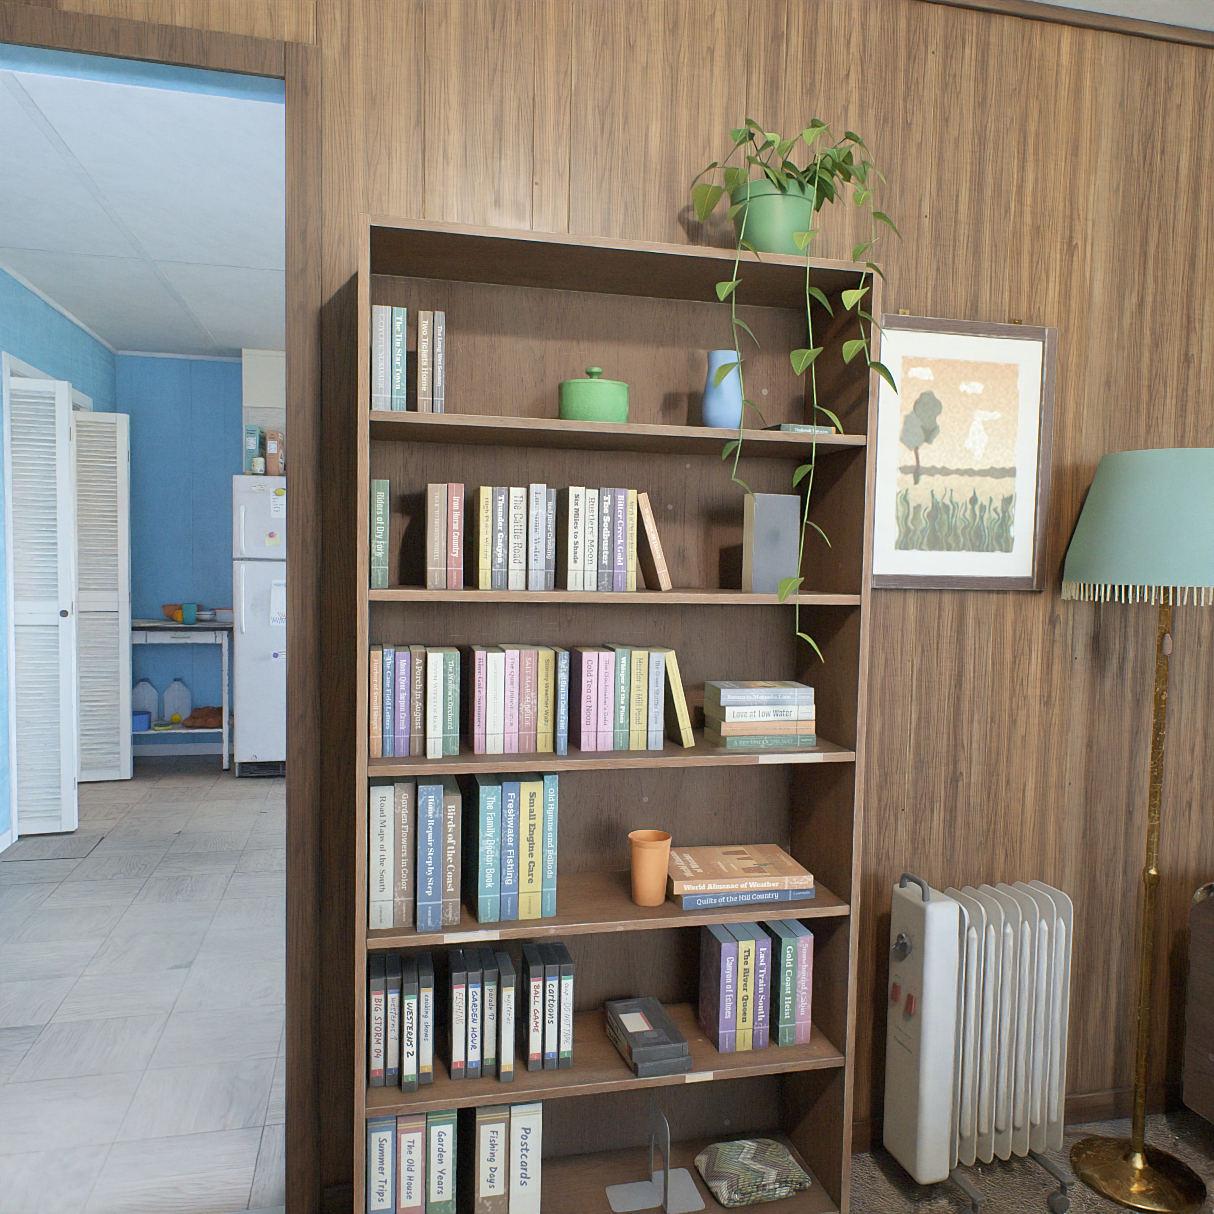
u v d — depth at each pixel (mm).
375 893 1623
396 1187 1652
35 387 4225
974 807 2160
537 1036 1724
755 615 1989
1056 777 2204
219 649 6114
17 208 3443
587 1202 1825
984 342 2079
